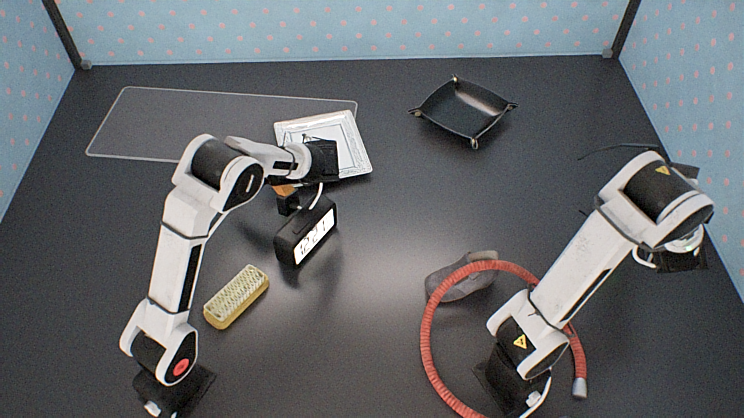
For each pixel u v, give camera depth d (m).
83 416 0.885
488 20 1.387
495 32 1.413
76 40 1.405
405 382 0.915
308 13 1.362
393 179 1.197
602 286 1.025
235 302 0.978
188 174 0.750
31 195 1.179
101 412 0.889
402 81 1.406
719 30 1.050
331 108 1.339
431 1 1.345
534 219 1.125
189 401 0.894
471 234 1.103
